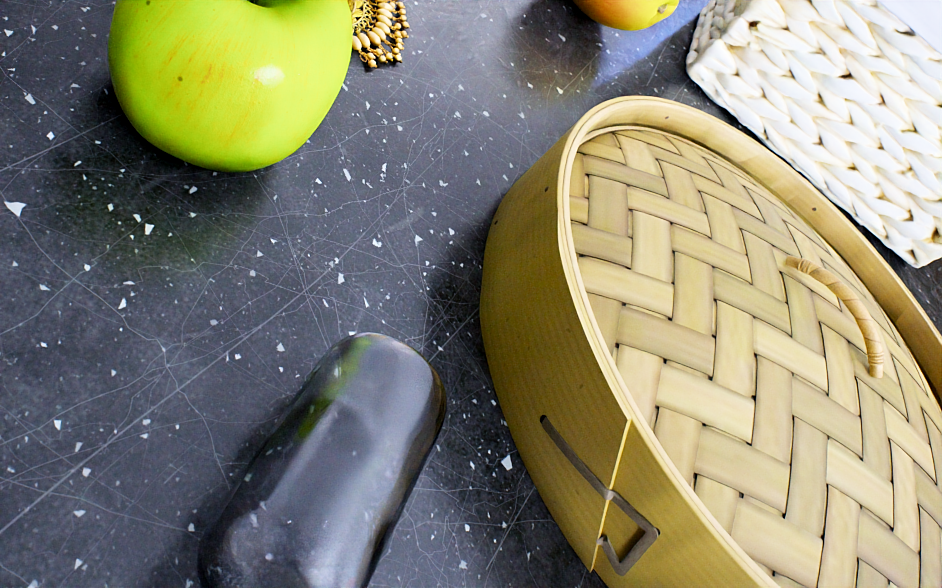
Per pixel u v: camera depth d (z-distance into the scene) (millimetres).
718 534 232
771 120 536
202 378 227
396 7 403
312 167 302
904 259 552
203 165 262
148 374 219
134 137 266
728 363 280
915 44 480
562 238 278
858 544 267
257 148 254
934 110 498
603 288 287
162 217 253
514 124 397
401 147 338
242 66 231
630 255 301
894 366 333
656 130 405
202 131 243
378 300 280
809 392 287
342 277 278
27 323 210
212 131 243
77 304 221
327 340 258
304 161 302
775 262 327
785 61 517
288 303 259
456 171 349
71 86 264
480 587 235
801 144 535
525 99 417
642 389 266
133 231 244
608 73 490
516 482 265
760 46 520
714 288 300
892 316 415
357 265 285
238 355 238
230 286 251
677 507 236
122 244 239
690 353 278
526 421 271
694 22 629
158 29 229
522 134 395
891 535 276
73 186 242
